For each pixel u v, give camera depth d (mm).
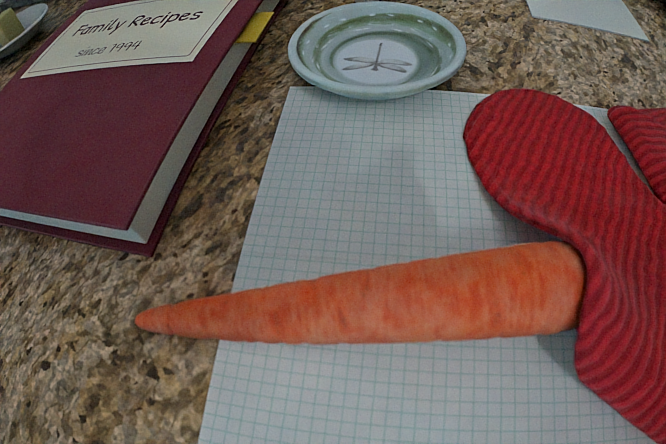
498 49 219
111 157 158
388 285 116
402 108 194
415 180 169
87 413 126
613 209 144
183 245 163
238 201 172
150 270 157
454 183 167
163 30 214
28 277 160
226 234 164
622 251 132
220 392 129
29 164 164
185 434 122
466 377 125
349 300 116
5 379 133
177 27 214
